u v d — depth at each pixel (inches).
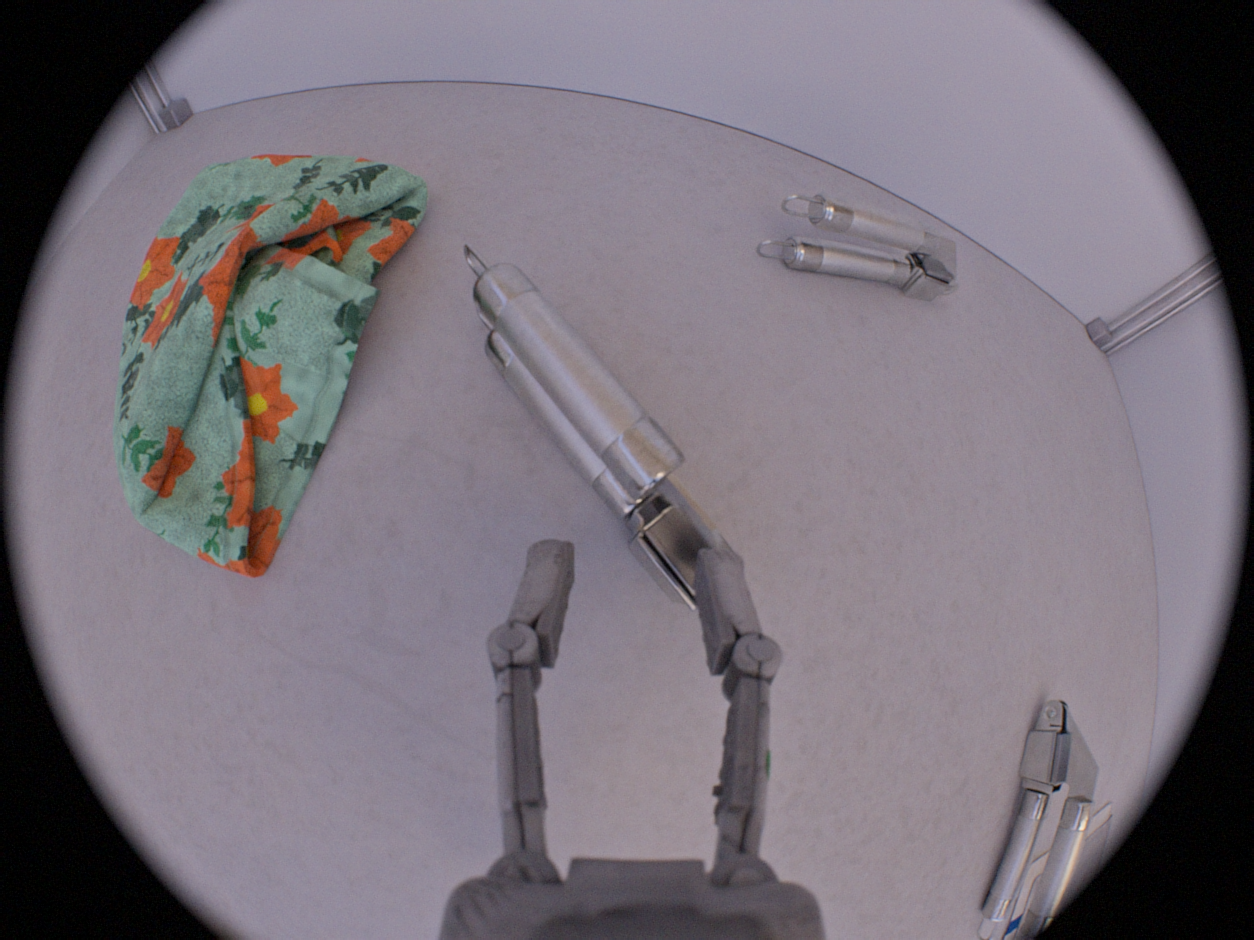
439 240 8.32
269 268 5.42
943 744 6.57
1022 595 8.05
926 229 8.18
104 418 5.56
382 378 7.14
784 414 8.27
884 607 7.34
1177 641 7.90
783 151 11.89
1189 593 7.91
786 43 8.52
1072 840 4.04
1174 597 8.67
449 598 6.23
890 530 7.88
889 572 7.59
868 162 11.70
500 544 6.63
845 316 9.55
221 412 5.45
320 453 6.43
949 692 6.96
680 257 9.17
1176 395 9.68
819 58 8.69
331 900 3.96
